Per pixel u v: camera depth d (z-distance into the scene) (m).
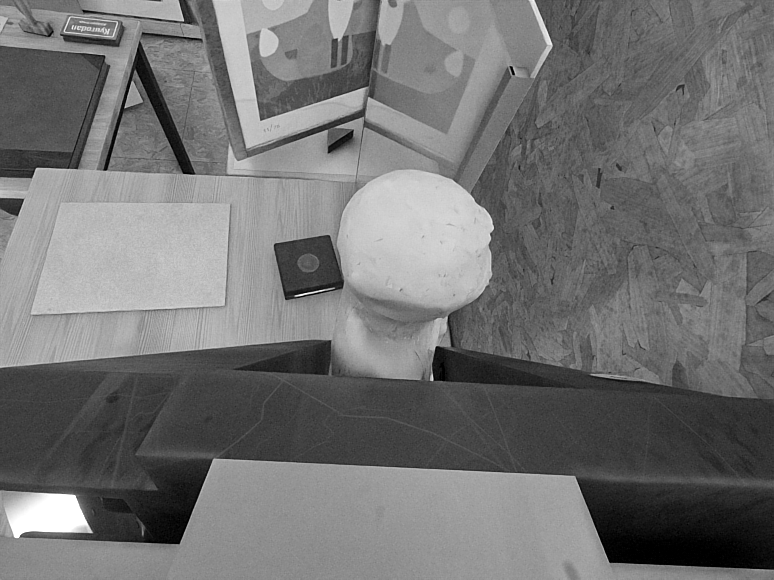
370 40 0.570
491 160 0.448
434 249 0.062
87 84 0.761
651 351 0.238
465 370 0.087
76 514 0.270
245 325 0.534
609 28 0.269
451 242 0.063
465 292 0.068
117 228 0.558
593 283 0.286
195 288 0.539
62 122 0.714
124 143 1.645
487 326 0.463
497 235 0.436
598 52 0.279
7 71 0.742
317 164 1.052
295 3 0.461
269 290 0.562
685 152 0.215
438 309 0.070
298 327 0.546
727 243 0.193
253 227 0.602
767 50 0.176
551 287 0.337
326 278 0.556
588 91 0.290
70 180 0.583
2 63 0.748
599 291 0.280
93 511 0.288
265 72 0.512
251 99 0.533
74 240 0.539
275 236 0.602
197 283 0.543
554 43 0.330
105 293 0.516
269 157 1.034
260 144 0.609
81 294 0.510
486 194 0.462
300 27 0.489
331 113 0.645
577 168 0.303
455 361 0.098
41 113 0.715
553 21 0.331
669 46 0.224
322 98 0.607
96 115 0.763
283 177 1.017
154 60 1.876
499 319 0.433
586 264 0.294
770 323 0.175
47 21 0.846
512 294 0.404
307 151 1.065
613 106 0.266
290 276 0.548
